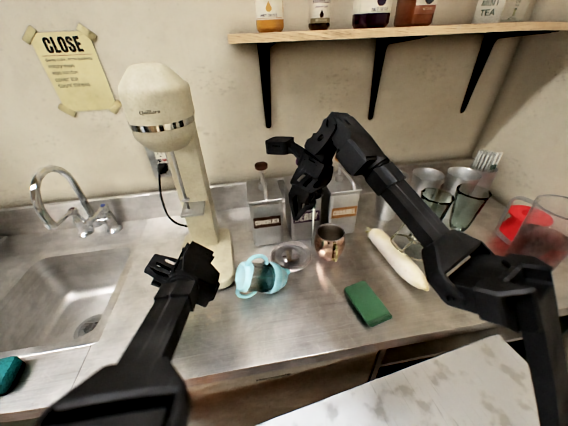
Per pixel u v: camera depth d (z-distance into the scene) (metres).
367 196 1.087
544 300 0.269
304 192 0.439
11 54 0.690
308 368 0.655
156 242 0.892
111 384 0.204
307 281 0.733
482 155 0.950
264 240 0.844
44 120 0.790
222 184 0.988
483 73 0.932
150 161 0.872
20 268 0.814
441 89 0.940
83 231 0.926
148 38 0.719
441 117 1.004
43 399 0.515
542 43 0.824
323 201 0.875
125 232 0.943
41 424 0.182
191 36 0.732
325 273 0.755
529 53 0.865
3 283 0.766
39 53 0.697
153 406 0.199
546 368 0.278
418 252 0.811
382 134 1.005
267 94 0.838
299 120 0.922
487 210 0.980
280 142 0.474
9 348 0.723
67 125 0.808
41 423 0.182
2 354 0.591
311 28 0.646
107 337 0.615
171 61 0.758
